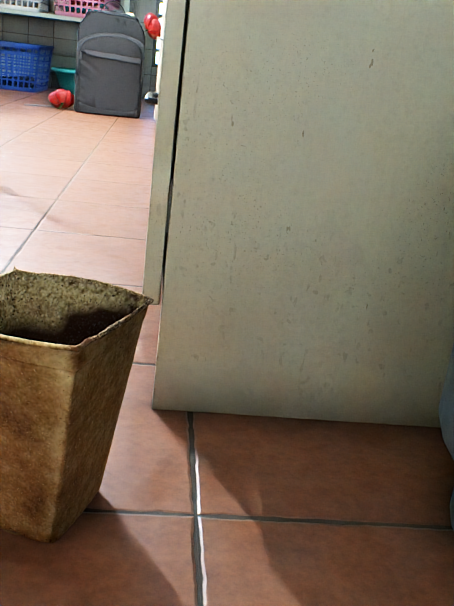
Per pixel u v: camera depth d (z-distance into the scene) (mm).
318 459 599
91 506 503
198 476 555
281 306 626
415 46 565
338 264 618
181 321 623
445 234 617
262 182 590
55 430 422
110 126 2766
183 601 427
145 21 3132
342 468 590
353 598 446
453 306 640
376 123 582
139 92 3140
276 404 657
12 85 3860
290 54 559
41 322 516
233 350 636
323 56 562
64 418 416
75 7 3771
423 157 594
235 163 583
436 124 586
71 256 1070
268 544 486
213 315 624
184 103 564
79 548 461
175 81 560
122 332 450
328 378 653
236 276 614
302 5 548
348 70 567
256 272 614
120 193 1560
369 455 615
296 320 632
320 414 664
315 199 598
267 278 617
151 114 3458
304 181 592
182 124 569
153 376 713
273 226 602
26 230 1180
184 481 546
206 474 558
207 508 517
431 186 603
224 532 493
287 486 556
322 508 533
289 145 582
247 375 645
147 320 857
